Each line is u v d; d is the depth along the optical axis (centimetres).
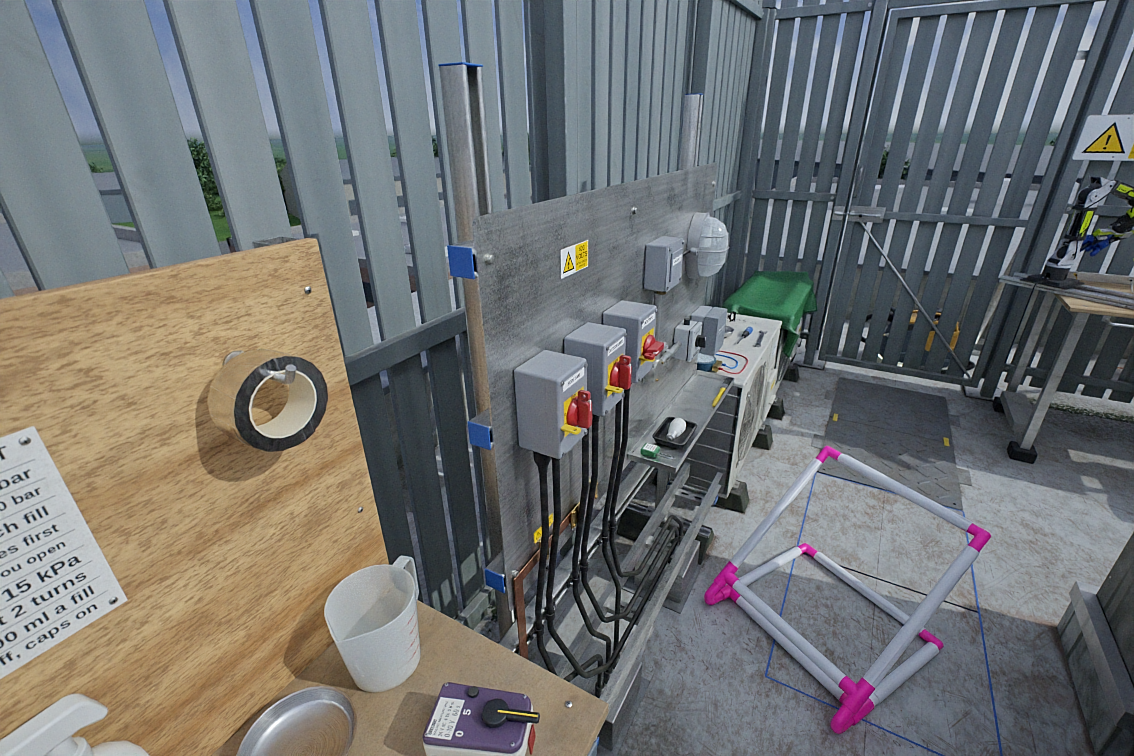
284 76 81.5
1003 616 180.0
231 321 59.9
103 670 55.8
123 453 53.3
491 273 74.1
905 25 275.7
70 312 47.5
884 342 366.3
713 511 230.4
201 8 70.4
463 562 153.2
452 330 123.4
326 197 91.8
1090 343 290.9
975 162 282.9
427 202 112.4
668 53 205.1
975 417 300.3
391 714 73.7
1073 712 150.7
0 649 48.1
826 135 314.5
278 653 75.0
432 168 111.6
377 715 73.6
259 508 67.8
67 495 50.0
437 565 142.4
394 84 99.1
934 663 164.7
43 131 59.8
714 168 157.4
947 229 300.2
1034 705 152.6
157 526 57.6
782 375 316.0
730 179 324.5
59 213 62.3
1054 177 267.0
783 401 320.1
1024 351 290.0
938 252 306.5
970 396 321.4
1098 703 144.4
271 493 68.8
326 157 90.2
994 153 277.7
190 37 70.0
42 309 45.8
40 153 59.9
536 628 112.6
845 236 323.4
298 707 72.9
